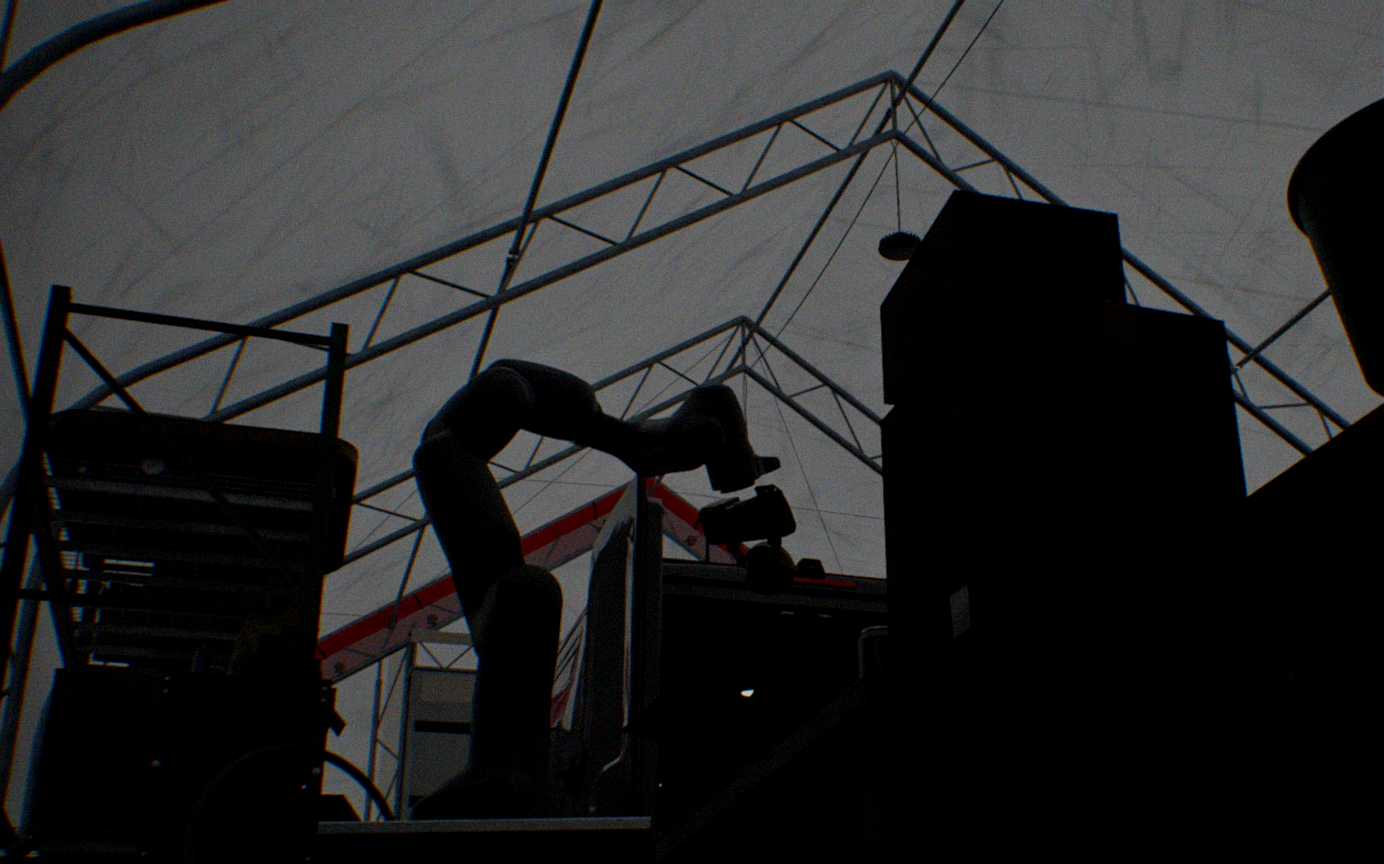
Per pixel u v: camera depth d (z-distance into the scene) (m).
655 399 15.911
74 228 7.562
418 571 16.339
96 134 7.065
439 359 11.716
